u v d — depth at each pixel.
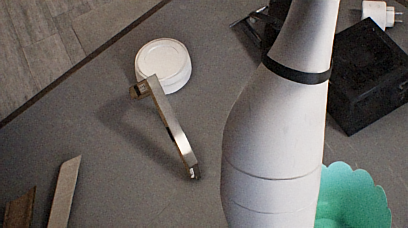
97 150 1.357
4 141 1.394
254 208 0.636
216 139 1.346
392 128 1.322
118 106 1.421
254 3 1.569
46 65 2.798
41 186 1.317
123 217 1.259
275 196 0.627
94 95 1.446
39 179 1.328
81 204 1.284
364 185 1.127
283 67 0.598
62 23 2.942
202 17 1.557
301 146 0.615
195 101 1.410
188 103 1.408
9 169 1.349
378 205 1.112
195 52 1.493
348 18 1.512
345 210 1.186
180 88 1.435
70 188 1.286
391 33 1.473
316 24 0.582
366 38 1.345
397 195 1.231
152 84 1.248
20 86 2.742
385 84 1.281
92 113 1.416
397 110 1.347
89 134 1.384
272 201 0.629
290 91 0.601
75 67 1.500
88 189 1.303
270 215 0.635
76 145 1.370
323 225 1.205
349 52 1.327
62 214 1.251
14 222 1.247
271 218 0.636
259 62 1.458
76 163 1.321
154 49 1.461
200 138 1.351
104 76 1.476
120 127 1.387
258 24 1.527
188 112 1.394
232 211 0.653
